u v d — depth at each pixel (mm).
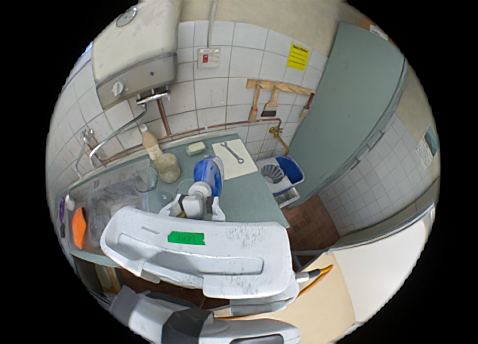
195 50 285
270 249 86
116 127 348
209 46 280
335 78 452
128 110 335
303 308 285
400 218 319
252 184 540
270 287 57
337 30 201
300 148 964
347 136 540
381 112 278
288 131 934
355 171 950
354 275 299
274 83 518
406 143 308
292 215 1354
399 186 428
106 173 431
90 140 243
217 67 383
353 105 430
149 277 57
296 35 294
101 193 388
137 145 472
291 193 1073
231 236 97
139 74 165
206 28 215
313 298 322
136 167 497
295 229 1251
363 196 871
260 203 492
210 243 88
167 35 117
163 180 468
